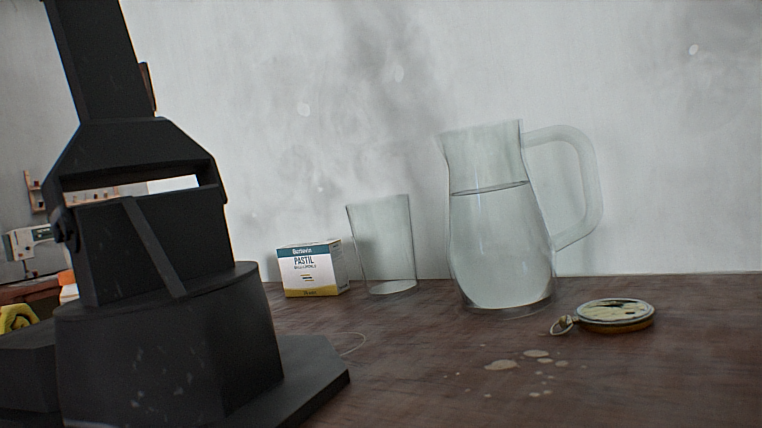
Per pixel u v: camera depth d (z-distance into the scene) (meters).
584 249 0.484
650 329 0.325
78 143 0.302
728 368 0.259
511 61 0.497
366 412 0.283
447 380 0.305
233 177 0.779
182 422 0.280
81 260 0.297
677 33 0.413
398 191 0.601
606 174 0.462
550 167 0.491
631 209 0.454
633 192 0.451
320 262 0.582
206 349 0.284
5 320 0.556
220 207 0.349
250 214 0.770
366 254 0.646
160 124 0.338
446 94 0.544
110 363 0.272
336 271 0.578
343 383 0.321
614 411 0.239
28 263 2.886
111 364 0.272
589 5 0.448
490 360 0.322
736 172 0.405
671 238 0.439
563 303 0.406
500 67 0.504
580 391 0.263
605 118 0.455
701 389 0.244
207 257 0.339
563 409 0.248
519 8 0.484
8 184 2.848
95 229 0.293
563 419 0.240
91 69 0.325
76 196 3.059
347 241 0.662
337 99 0.633
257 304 0.321
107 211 0.298
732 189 0.408
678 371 0.265
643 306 0.340
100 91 0.324
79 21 0.329
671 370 0.267
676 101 0.421
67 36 0.321
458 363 0.327
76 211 0.287
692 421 0.220
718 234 0.419
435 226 0.579
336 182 0.656
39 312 2.904
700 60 0.407
